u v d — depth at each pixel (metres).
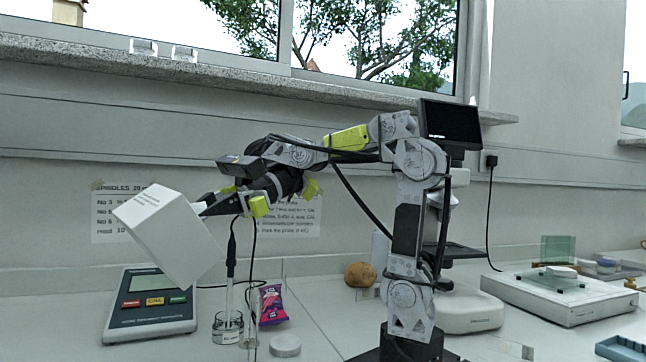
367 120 1.059
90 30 0.811
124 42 0.840
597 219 1.545
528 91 1.337
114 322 0.559
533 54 1.342
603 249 1.572
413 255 0.485
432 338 0.486
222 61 0.932
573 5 1.429
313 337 0.604
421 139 0.485
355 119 1.043
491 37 1.253
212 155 0.842
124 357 0.508
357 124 1.046
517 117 1.149
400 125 0.487
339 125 0.974
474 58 1.280
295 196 0.975
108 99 0.752
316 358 0.535
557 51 1.398
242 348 0.503
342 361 0.530
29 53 0.660
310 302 0.768
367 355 0.534
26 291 0.711
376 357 0.529
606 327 0.704
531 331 0.670
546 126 1.386
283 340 0.561
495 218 1.290
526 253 1.310
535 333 0.662
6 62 0.714
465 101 1.299
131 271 0.692
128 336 0.546
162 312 0.600
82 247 0.780
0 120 0.679
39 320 0.608
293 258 0.941
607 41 1.531
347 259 1.007
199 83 0.839
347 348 0.571
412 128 0.545
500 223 1.301
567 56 1.424
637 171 1.583
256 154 0.609
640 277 1.118
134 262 0.822
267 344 0.571
